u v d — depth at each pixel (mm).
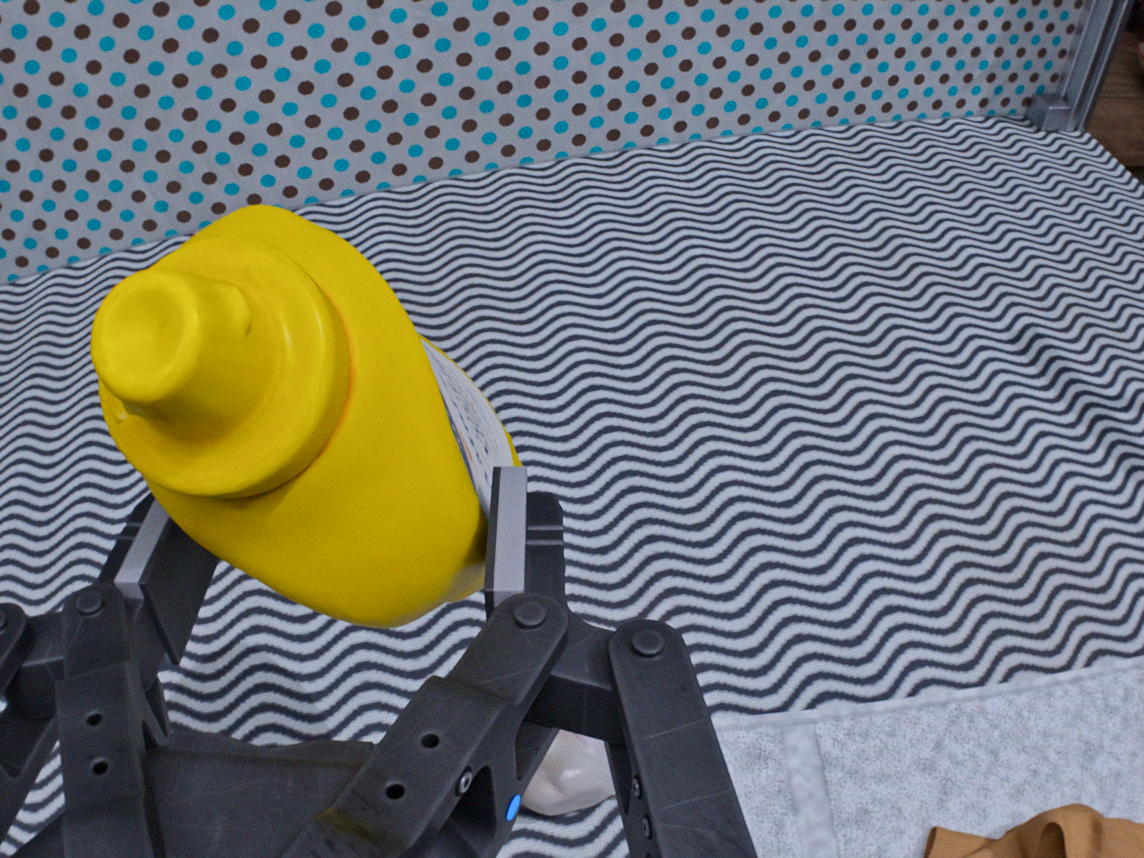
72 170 671
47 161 654
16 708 131
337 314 134
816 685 504
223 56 644
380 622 164
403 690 500
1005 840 422
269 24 636
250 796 107
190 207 746
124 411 123
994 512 582
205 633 518
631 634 134
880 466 606
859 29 794
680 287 719
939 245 766
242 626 522
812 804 454
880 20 790
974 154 871
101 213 715
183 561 157
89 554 550
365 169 777
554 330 685
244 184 747
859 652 517
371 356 140
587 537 568
